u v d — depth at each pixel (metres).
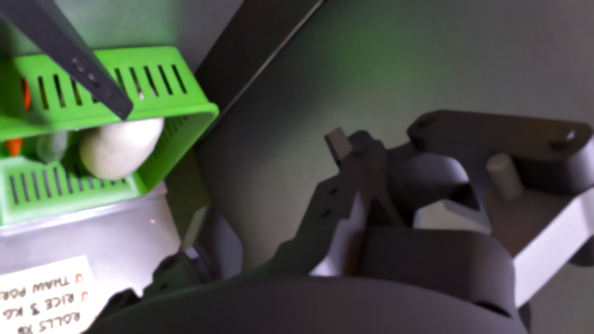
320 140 0.505
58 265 0.566
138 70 0.430
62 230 0.589
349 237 0.079
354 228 0.082
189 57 0.509
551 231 0.067
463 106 0.362
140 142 0.471
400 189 0.120
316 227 0.087
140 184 0.625
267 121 0.574
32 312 0.523
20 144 0.479
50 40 0.182
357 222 0.085
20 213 0.522
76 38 0.231
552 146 0.071
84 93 0.387
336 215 0.086
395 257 0.074
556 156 0.068
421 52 0.385
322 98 0.491
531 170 0.075
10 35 0.342
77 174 0.613
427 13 0.372
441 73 0.373
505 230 0.073
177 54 0.467
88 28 0.385
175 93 0.438
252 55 0.576
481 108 0.349
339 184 0.099
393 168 0.118
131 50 0.438
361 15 0.429
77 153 0.588
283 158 0.562
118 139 0.460
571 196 0.069
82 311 0.558
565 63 0.286
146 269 0.629
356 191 0.091
